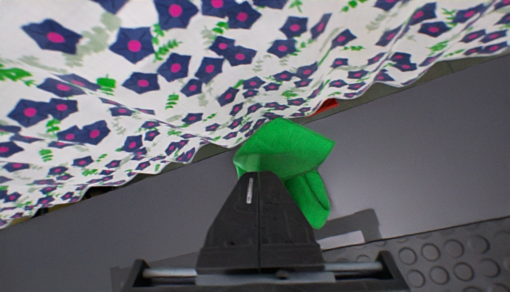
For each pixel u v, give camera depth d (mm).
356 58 204
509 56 254
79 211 411
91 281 372
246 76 192
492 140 244
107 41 104
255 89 219
